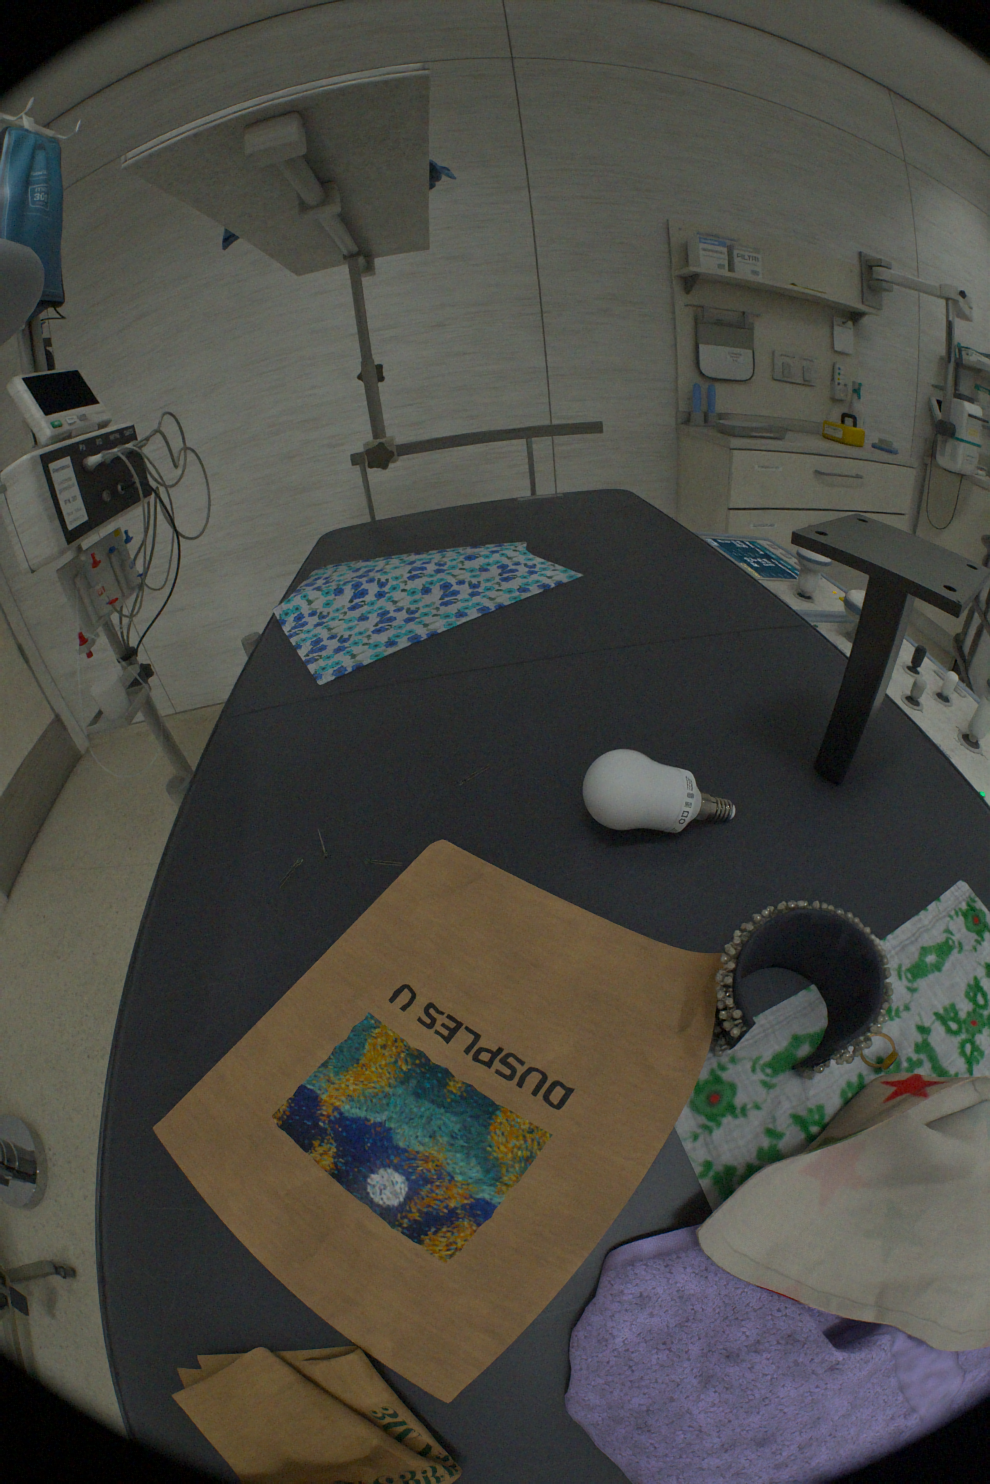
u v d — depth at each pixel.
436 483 1.625
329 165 0.293
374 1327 0.088
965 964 0.181
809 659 0.415
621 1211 0.133
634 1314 0.085
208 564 1.621
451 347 1.333
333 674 0.455
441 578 0.591
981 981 0.170
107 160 0.460
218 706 1.998
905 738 0.324
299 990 0.220
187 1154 0.142
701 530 1.649
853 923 0.177
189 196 0.246
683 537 0.676
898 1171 0.105
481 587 0.571
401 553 0.708
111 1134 0.141
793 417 1.581
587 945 0.235
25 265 0.074
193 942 0.243
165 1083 0.172
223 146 0.180
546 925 0.247
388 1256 0.118
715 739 0.346
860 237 1.047
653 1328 0.078
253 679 0.472
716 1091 0.169
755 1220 0.111
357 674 0.453
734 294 1.260
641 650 0.442
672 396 1.525
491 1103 0.177
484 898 0.263
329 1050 0.196
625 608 0.507
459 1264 0.117
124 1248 0.089
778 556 0.813
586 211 1.056
